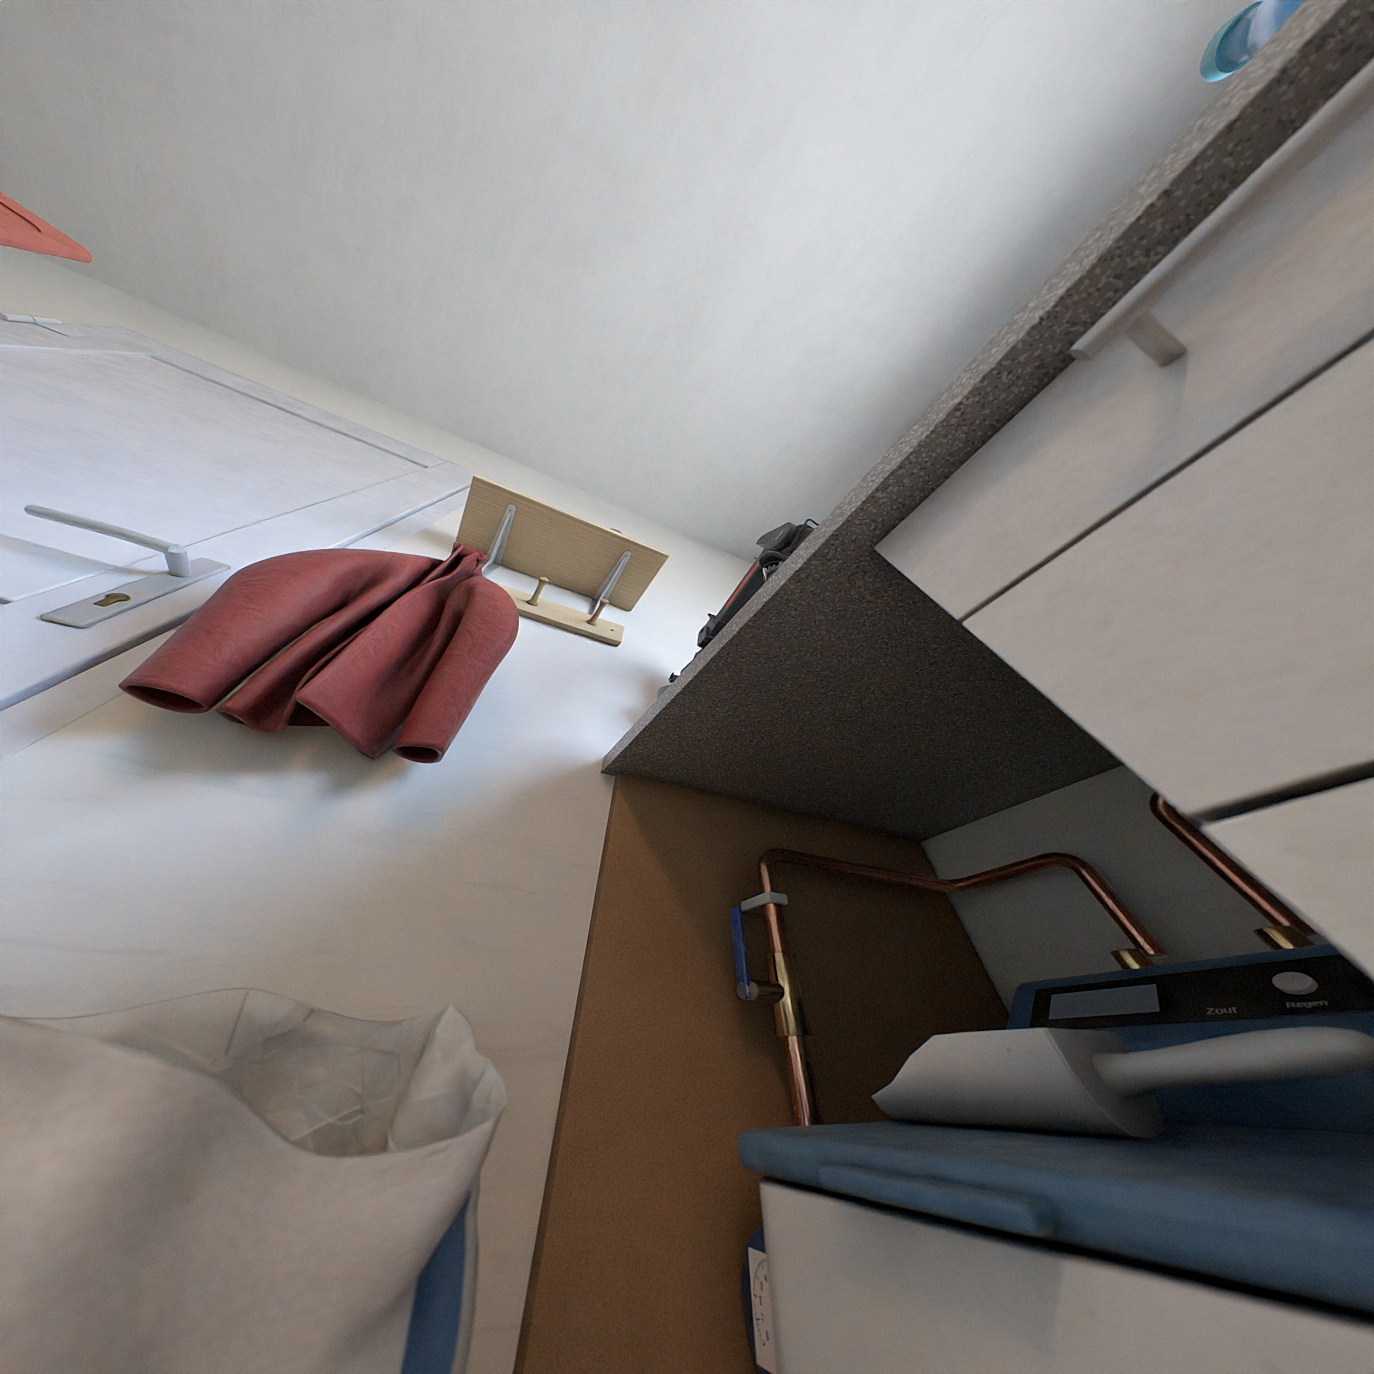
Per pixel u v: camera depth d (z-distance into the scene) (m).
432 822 0.477
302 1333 0.145
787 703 0.512
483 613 0.581
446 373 1.425
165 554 0.539
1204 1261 0.121
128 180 1.115
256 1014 0.249
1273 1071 0.196
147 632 0.499
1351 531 0.133
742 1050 0.417
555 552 0.948
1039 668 0.195
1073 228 1.183
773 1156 0.235
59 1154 0.126
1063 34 0.962
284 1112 0.237
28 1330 0.109
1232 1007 0.305
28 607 0.462
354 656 0.463
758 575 0.799
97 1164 0.127
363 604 0.543
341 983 0.349
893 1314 0.169
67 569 0.514
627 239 1.197
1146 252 0.230
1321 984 0.288
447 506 1.094
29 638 0.439
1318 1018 0.271
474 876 0.453
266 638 0.469
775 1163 0.233
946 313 1.315
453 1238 0.188
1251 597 0.146
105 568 0.537
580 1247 0.287
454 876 0.445
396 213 1.159
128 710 0.435
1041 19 0.948
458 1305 0.178
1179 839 0.499
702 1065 0.394
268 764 0.452
